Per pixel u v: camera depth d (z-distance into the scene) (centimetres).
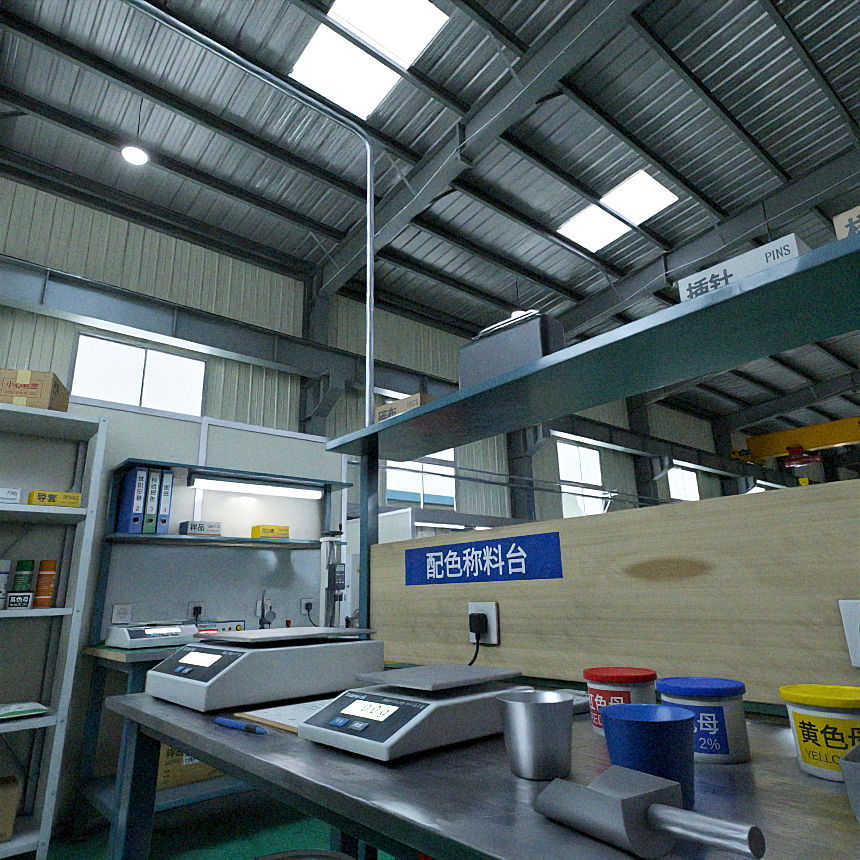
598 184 948.6
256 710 100.3
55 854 249.0
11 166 804.9
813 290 85.1
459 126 784.2
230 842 253.5
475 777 61.2
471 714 74.0
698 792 55.6
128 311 797.8
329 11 659.1
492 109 750.7
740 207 1036.8
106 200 860.7
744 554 92.1
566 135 850.7
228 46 686.5
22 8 633.4
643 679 76.7
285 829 265.4
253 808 293.4
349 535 823.0
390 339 1174.9
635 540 106.2
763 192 971.4
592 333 1418.0
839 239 85.1
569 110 811.7
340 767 66.1
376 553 165.0
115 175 845.8
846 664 80.4
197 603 320.7
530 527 124.9
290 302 1042.9
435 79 748.8
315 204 935.7
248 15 659.6
